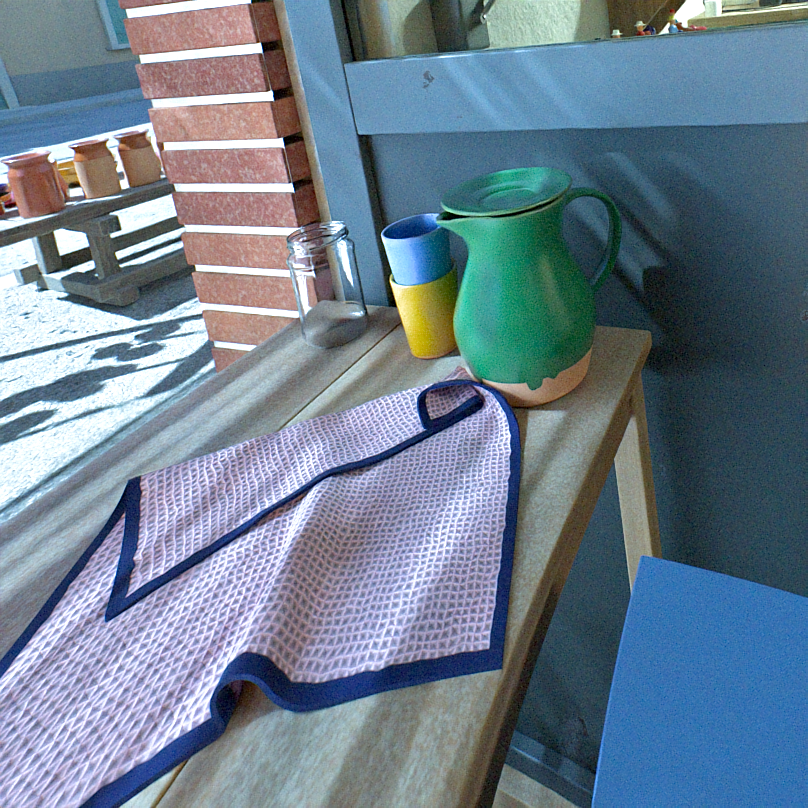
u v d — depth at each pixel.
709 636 0.377
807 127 0.589
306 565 0.427
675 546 0.758
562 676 0.873
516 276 0.554
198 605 0.439
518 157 0.716
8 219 2.673
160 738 0.384
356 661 0.384
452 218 0.578
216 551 0.472
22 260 3.604
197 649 0.415
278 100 0.856
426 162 0.768
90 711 0.408
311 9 0.761
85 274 3.028
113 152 6.590
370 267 0.823
